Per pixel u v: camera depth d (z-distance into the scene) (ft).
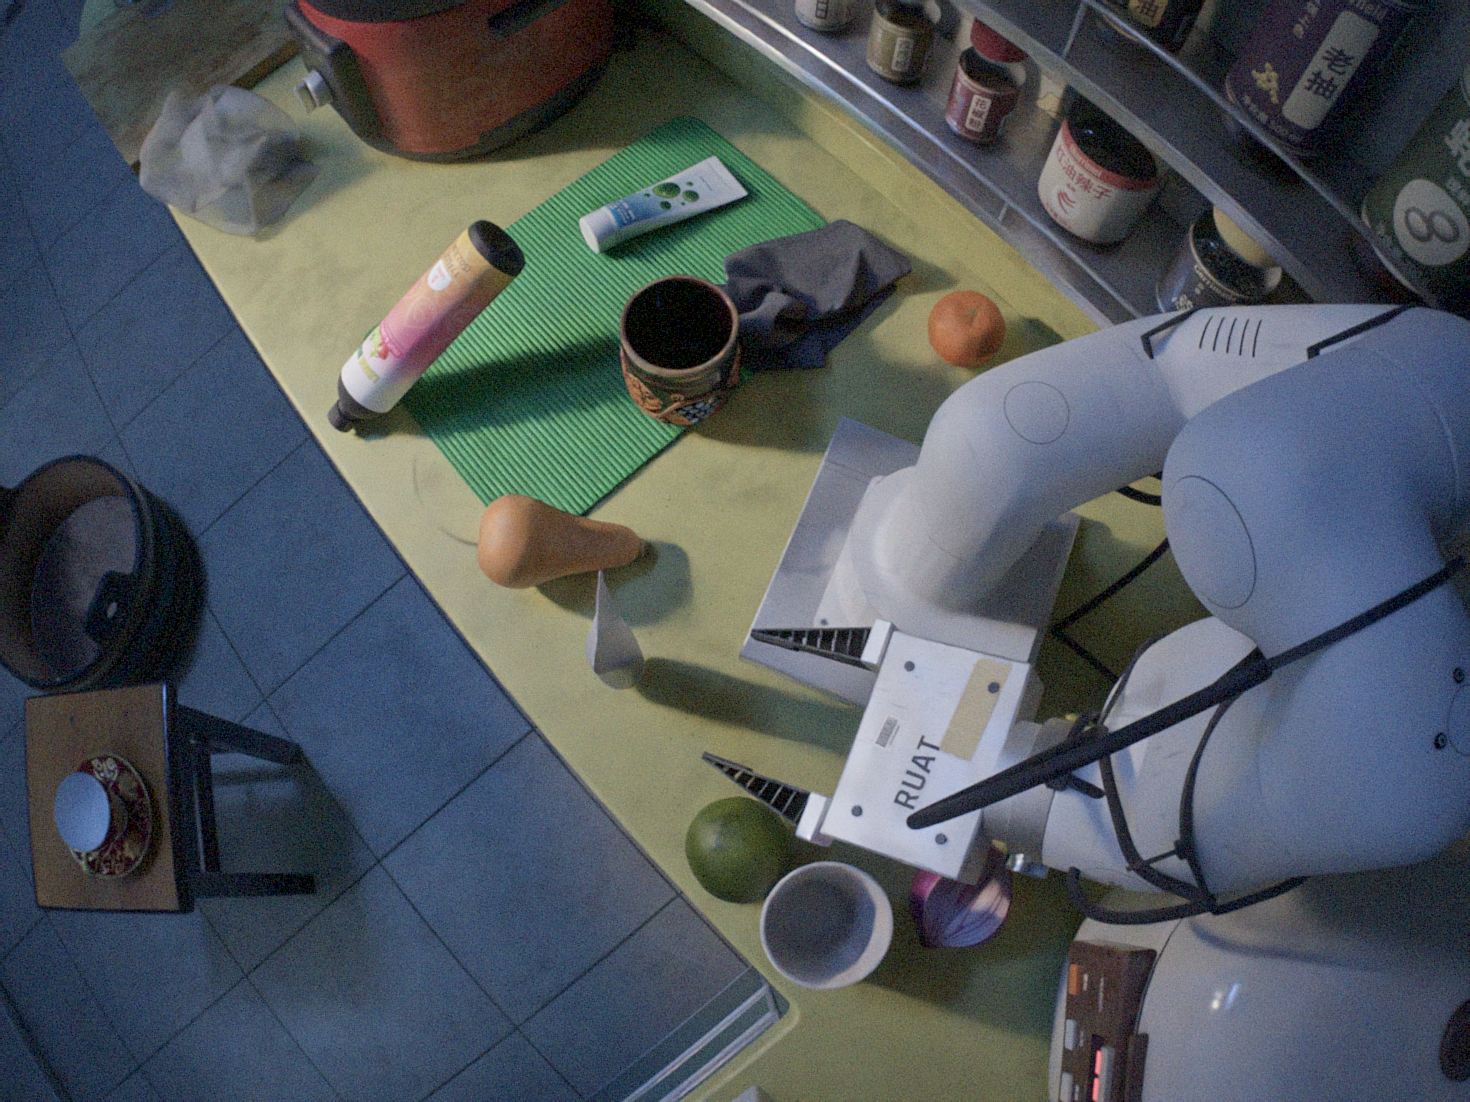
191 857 3.173
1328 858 0.806
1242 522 0.794
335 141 2.765
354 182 2.704
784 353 2.482
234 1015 4.031
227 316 5.349
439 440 2.406
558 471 2.385
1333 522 0.741
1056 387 1.401
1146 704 1.452
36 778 3.018
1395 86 1.208
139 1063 3.869
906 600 1.989
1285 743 0.837
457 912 4.300
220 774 4.455
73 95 6.150
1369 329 0.947
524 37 2.350
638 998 4.198
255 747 3.983
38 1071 3.648
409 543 2.329
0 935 4.014
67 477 4.422
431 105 2.429
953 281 2.612
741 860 1.880
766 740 2.198
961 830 1.547
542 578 2.168
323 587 4.807
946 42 2.061
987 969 2.029
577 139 2.756
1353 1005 1.235
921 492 1.641
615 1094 3.348
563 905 4.335
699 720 2.210
